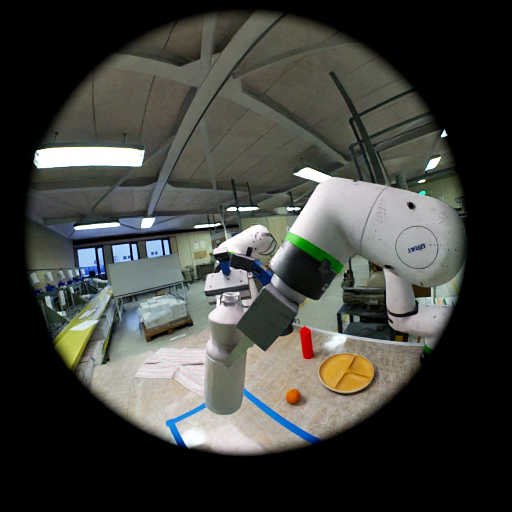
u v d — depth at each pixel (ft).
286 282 0.701
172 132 5.812
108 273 18.877
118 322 10.378
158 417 1.283
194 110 4.355
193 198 14.622
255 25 2.044
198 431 1.132
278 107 5.510
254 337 0.674
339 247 0.648
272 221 13.991
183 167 8.858
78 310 6.085
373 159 3.566
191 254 27.265
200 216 22.125
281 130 7.092
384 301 4.154
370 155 3.607
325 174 11.044
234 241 1.970
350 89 4.545
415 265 0.380
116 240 20.331
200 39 2.548
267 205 24.057
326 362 1.949
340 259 0.661
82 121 3.580
